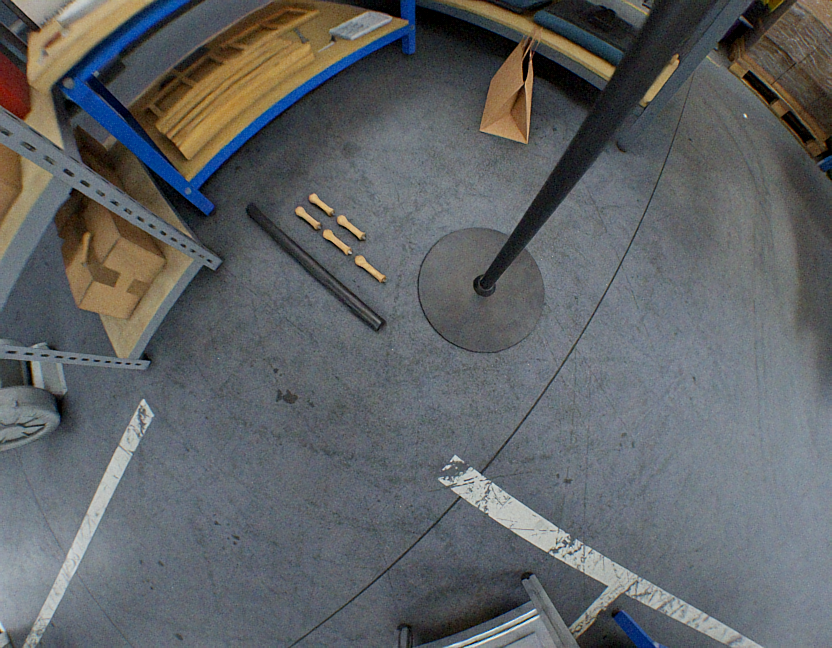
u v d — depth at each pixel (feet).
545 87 2.987
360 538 1.958
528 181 2.632
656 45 0.348
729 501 1.932
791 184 3.084
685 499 1.981
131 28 0.781
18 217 0.668
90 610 1.401
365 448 2.122
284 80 2.207
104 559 1.635
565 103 2.932
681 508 1.961
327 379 2.226
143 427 2.057
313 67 2.244
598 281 2.433
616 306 2.387
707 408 2.181
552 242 2.499
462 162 2.659
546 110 2.880
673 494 2.002
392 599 1.826
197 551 1.820
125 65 3.532
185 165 1.994
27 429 1.551
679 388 2.230
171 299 2.081
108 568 1.612
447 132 2.743
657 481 2.042
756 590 1.575
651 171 2.760
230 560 1.832
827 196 3.205
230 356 2.241
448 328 2.298
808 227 2.861
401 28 2.515
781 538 1.723
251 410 2.154
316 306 2.344
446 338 2.285
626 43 2.046
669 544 1.876
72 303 2.299
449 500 2.044
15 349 0.832
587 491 2.047
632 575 1.821
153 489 1.927
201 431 2.093
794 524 1.748
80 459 1.897
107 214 1.541
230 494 1.986
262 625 1.672
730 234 2.642
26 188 0.709
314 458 2.093
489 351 2.269
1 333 2.145
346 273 2.405
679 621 1.605
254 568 1.833
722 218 2.689
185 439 2.067
